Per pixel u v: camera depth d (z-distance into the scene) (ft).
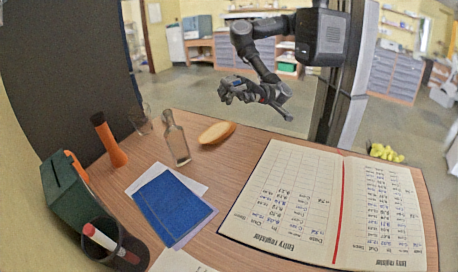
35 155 0.771
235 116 6.897
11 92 0.498
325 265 0.680
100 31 1.212
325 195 1.072
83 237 0.494
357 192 1.043
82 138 1.326
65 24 0.829
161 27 12.439
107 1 1.126
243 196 1.106
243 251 0.817
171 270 0.684
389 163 1.289
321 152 1.435
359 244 0.731
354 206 0.954
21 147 0.517
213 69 12.937
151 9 10.787
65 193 0.482
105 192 1.078
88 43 1.141
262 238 0.855
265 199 1.081
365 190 1.045
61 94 1.021
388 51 7.068
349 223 0.861
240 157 1.469
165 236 0.856
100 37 1.240
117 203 1.014
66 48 0.938
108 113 1.591
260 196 1.103
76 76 1.132
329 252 0.741
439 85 11.340
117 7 1.285
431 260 0.482
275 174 1.260
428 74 11.201
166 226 0.909
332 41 1.651
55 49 0.832
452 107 8.062
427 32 13.653
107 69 1.446
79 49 1.072
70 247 0.432
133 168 1.331
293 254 0.760
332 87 2.323
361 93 2.008
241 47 1.876
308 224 0.908
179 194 1.126
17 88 0.554
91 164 1.326
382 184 1.062
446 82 9.549
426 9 11.395
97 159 1.393
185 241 0.845
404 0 6.141
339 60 1.829
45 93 0.854
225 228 0.910
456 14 8.361
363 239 0.750
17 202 0.220
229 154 1.502
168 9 12.294
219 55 12.010
